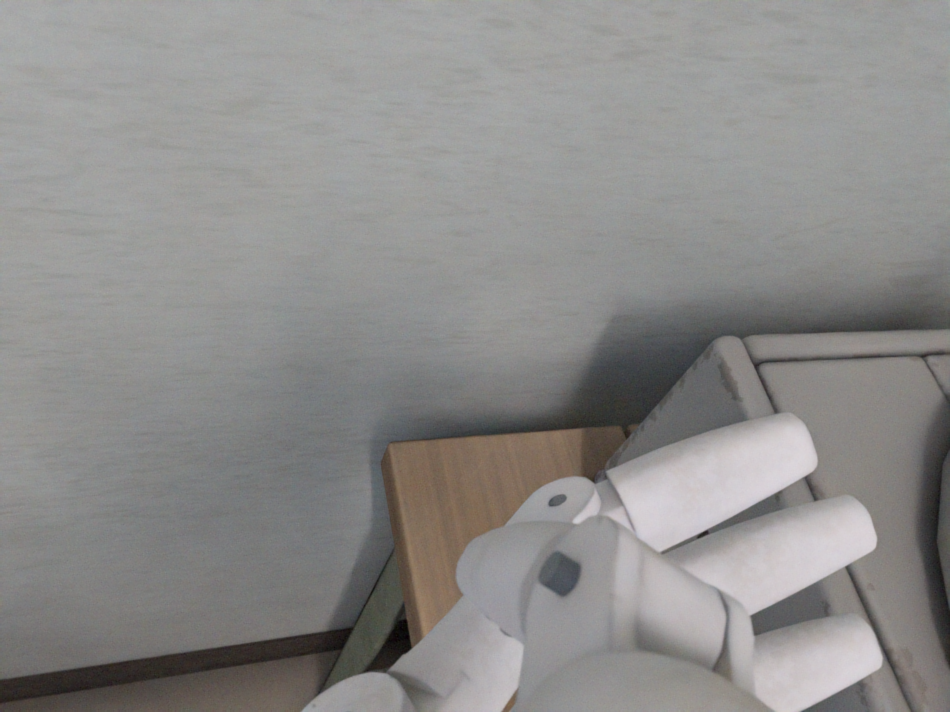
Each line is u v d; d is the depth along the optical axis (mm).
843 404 349
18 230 325
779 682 132
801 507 132
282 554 690
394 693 96
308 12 273
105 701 895
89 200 320
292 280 389
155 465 512
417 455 462
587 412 585
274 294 394
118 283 364
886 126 388
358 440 544
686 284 468
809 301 517
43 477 494
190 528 604
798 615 310
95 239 338
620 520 120
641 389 572
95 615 716
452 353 476
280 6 269
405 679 102
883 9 326
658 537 120
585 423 600
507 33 297
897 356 382
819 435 336
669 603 63
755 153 384
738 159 385
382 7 277
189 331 404
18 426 442
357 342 445
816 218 441
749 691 61
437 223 377
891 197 439
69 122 288
